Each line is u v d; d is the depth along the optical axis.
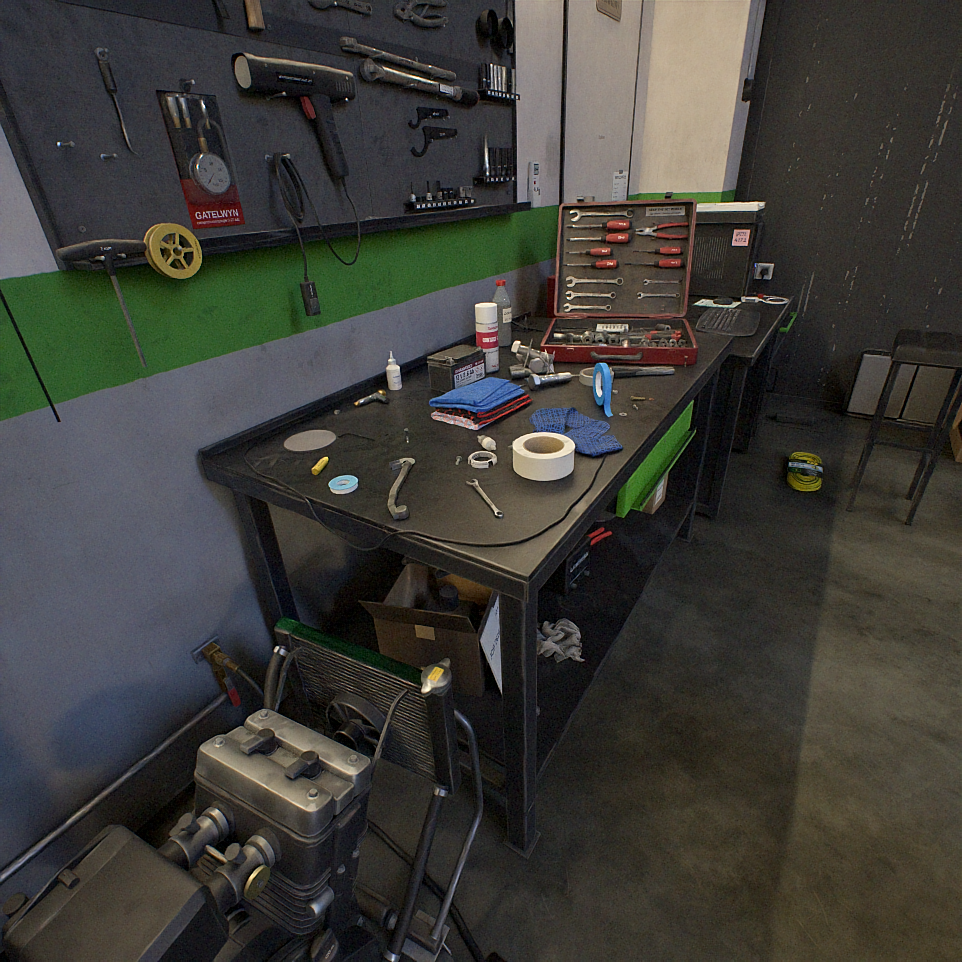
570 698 1.362
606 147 2.603
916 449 2.158
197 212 1.080
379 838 1.279
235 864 0.705
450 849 1.251
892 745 1.429
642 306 1.969
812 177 2.968
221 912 0.667
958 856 1.195
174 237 1.057
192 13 0.993
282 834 0.738
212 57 1.040
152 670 1.254
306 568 1.592
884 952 1.056
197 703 1.380
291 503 1.063
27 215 0.882
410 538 0.904
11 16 0.798
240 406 1.288
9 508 0.952
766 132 2.990
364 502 0.996
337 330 1.483
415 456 1.155
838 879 1.166
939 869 1.175
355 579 1.792
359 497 1.013
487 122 1.787
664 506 2.125
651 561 1.828
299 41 1.177
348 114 1.327
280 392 1.374
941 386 2.974
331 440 1.237
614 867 1.205
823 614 1.855
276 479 1.080
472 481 1.047
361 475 1.090
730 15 2.586
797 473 2.640
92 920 0.606
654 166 3.029
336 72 1.219
